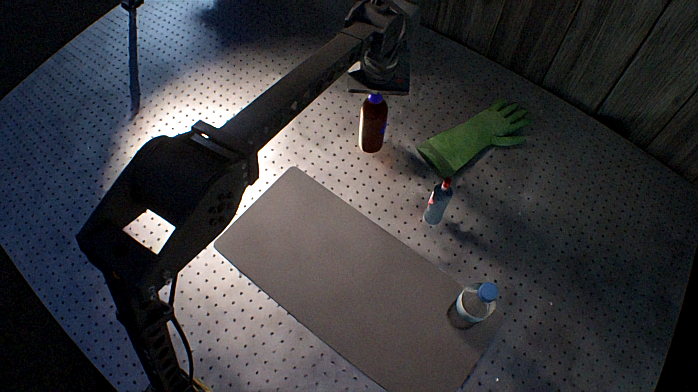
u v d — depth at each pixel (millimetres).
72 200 917
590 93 1119
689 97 913
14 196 917
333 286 841
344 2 1270
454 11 1211
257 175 410
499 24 1150
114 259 312
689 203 962
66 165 963
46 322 1632
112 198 333
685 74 875
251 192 940
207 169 343
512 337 801
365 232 899
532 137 1038
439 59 1157
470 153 990
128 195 351
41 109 1052
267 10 1244
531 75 1212
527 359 780
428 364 773
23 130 1017
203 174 338
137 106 1054
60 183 938
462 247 891
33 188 929
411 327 806
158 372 438
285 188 943
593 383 754
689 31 795
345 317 813
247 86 1090
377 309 822
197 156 354
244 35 1187
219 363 764
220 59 1138
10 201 914
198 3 1265
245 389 744
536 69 1184
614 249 896
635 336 798
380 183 960
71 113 1044
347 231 899
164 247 314
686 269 872
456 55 1168
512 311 827
